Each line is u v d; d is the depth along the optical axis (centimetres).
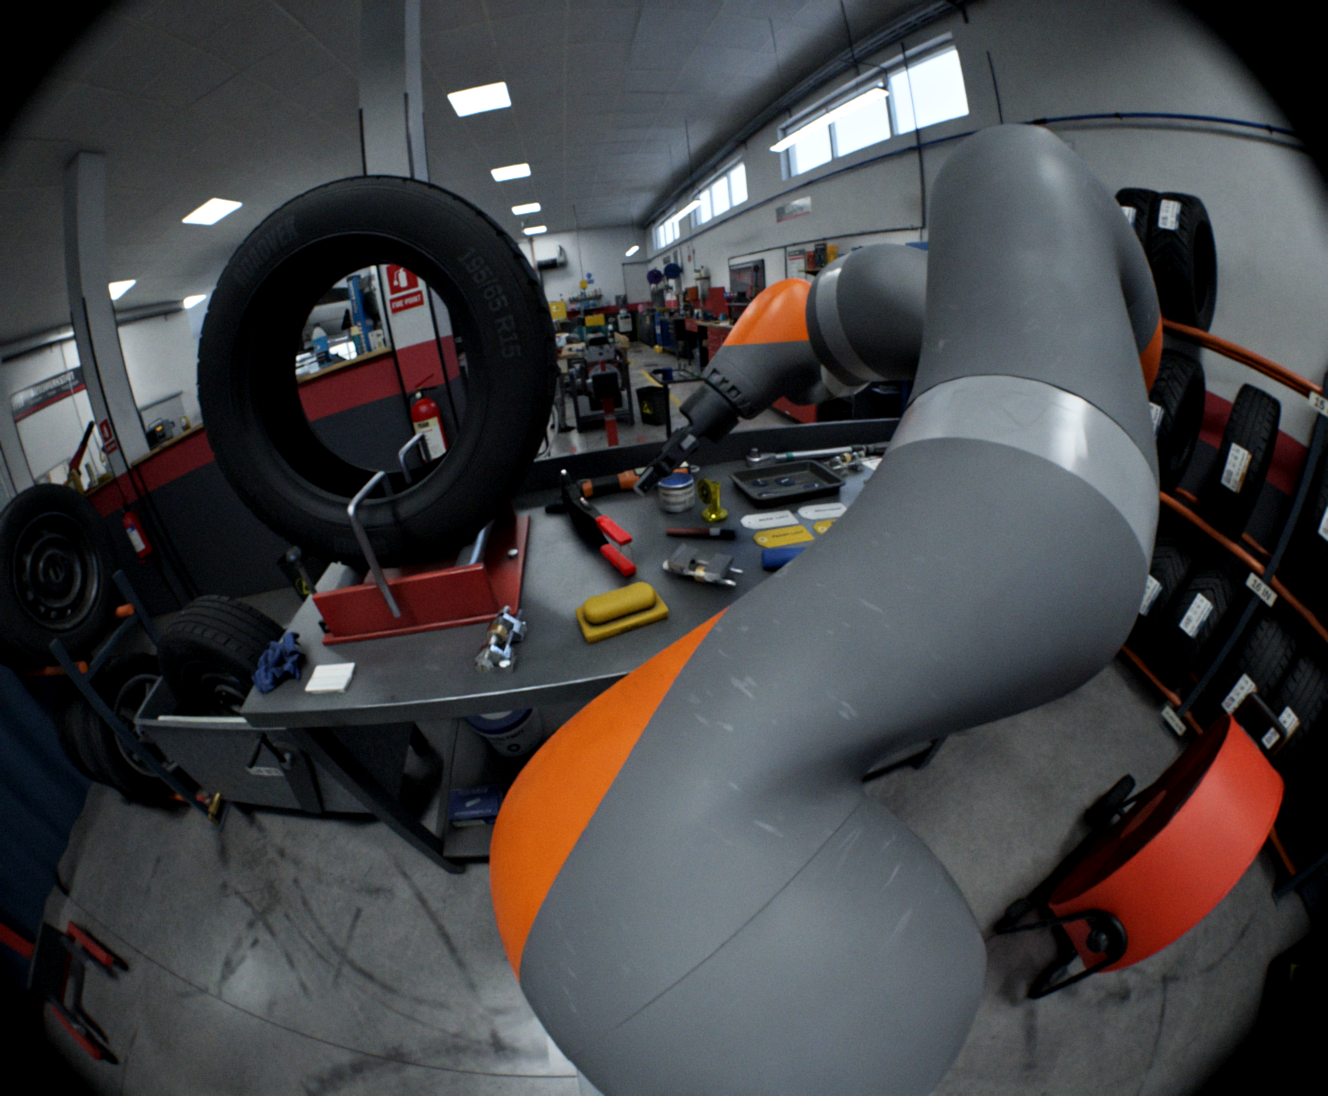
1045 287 9.9
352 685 54.7
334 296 628.2
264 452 51.8
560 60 222.9
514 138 388.2
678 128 417.6
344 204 35.6
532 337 51.8
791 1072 5.2
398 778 110.9
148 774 81.4
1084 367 9.1
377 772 100.7
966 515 10.5
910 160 205.4
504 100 280.2
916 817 101.2
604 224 1085.3
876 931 7.8
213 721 80.5
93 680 70.3
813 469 100.4
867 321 30.2
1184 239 40.1
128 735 68.6
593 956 8.8
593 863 10.9
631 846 10.8
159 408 410.4
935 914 8.2
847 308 31.1
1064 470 8.9
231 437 47.3
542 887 11.4
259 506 54.2
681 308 815.1
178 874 72.3
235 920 67.9
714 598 65.7
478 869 102.6
